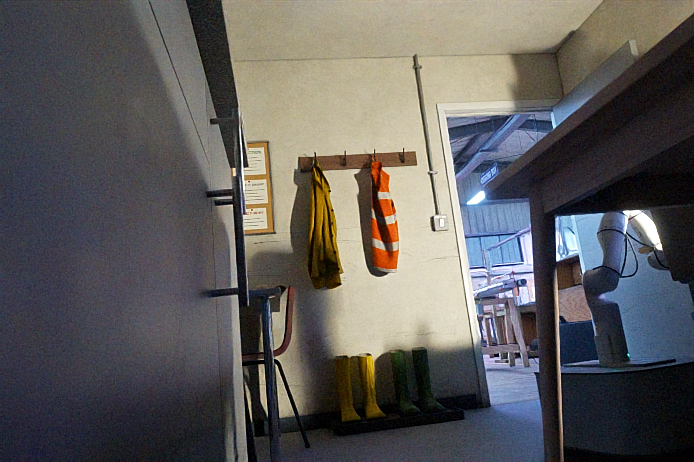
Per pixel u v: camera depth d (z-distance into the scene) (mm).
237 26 3240
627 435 1553
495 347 6190
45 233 181
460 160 17857
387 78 3734
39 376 169
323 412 3164
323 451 2418
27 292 165
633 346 3164
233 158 1113
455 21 3429
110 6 285
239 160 781
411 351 3315
